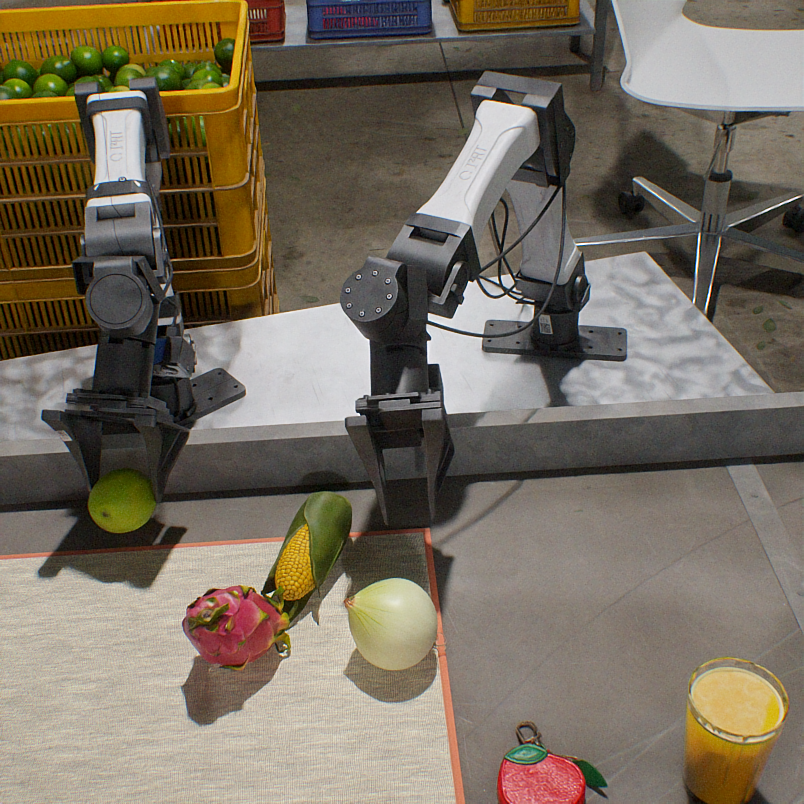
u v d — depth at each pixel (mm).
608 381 1525
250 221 1795
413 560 1176
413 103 3929
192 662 1077
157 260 1151
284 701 1037
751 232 3136
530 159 1278
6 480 1249
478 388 1522
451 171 1185
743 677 915
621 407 1263
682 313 1652
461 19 3819
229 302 1841
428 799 952
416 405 1047
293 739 1004
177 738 1009
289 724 1017
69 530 1233
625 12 2501
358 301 1054
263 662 1074
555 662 1068
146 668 1073
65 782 976
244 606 1025
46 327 1854
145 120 1280
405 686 1047
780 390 2558
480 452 1266
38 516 1253
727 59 2659
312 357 1592
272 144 3696
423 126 3772
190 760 990
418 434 1114
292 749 996
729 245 2841
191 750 998
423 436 1133
